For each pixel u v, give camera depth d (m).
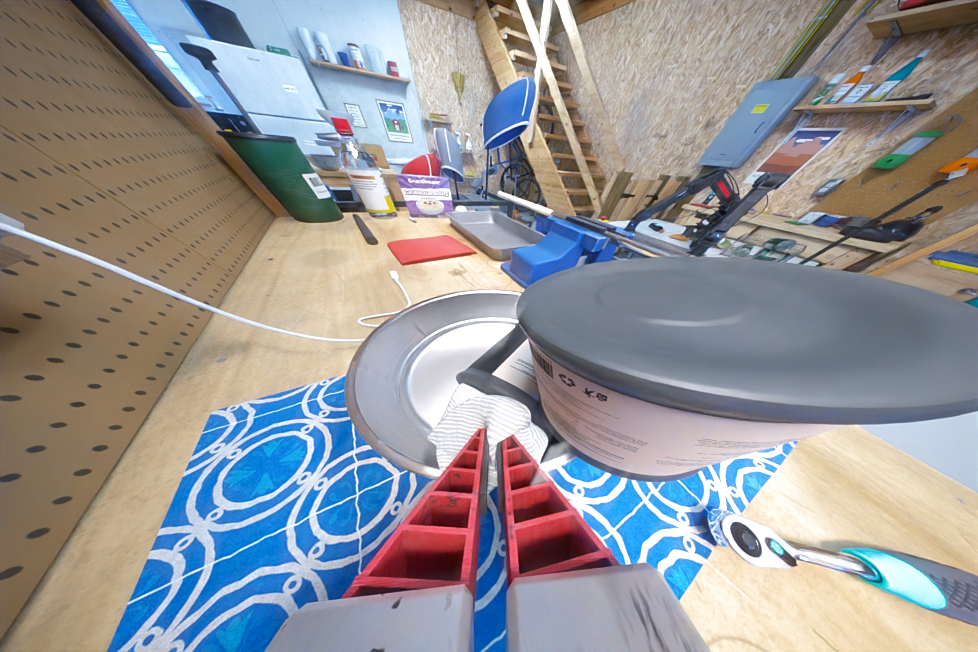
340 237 0.491
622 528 0.139
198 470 0.145
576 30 1.585
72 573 0.111
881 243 1.168
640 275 0.075
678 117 1.956
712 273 0.067
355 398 0.130
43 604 0.103
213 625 0.101
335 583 0.113
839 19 1.224
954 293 0.922
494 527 0.134
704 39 1.649
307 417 0.177
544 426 0.134
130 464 0.147
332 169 1.502
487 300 0.249
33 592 0.106
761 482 0.167
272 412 0.178
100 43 0.294
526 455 0.068
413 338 0.221
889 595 0.129
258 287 0.316
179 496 0.134
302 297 0.306
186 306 0.235
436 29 2.373
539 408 0.128
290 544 0.122
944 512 0.165
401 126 2.883
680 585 0.122
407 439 0.134
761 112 1.521
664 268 0.077
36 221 0.161
